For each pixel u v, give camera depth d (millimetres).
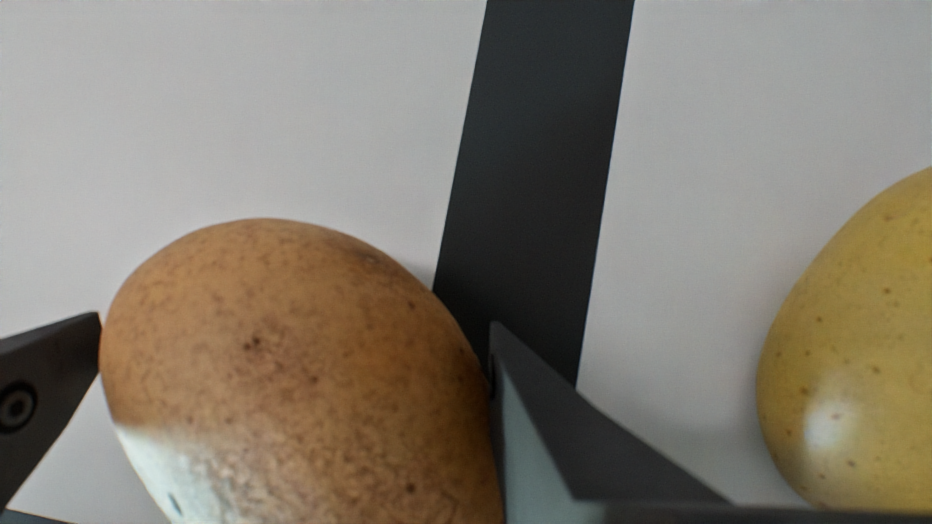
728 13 149
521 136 150
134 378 93
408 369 95
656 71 149
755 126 144
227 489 88
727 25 149
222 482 88
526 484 76
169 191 158
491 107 152
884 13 145
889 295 97
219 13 165
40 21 171
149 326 94
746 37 148
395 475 89
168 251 104
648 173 145
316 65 159
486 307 144
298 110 158
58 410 100
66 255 159
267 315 92
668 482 60
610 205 145
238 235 102
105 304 155
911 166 138
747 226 140
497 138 150
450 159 151
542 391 81
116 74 166
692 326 138
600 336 140
